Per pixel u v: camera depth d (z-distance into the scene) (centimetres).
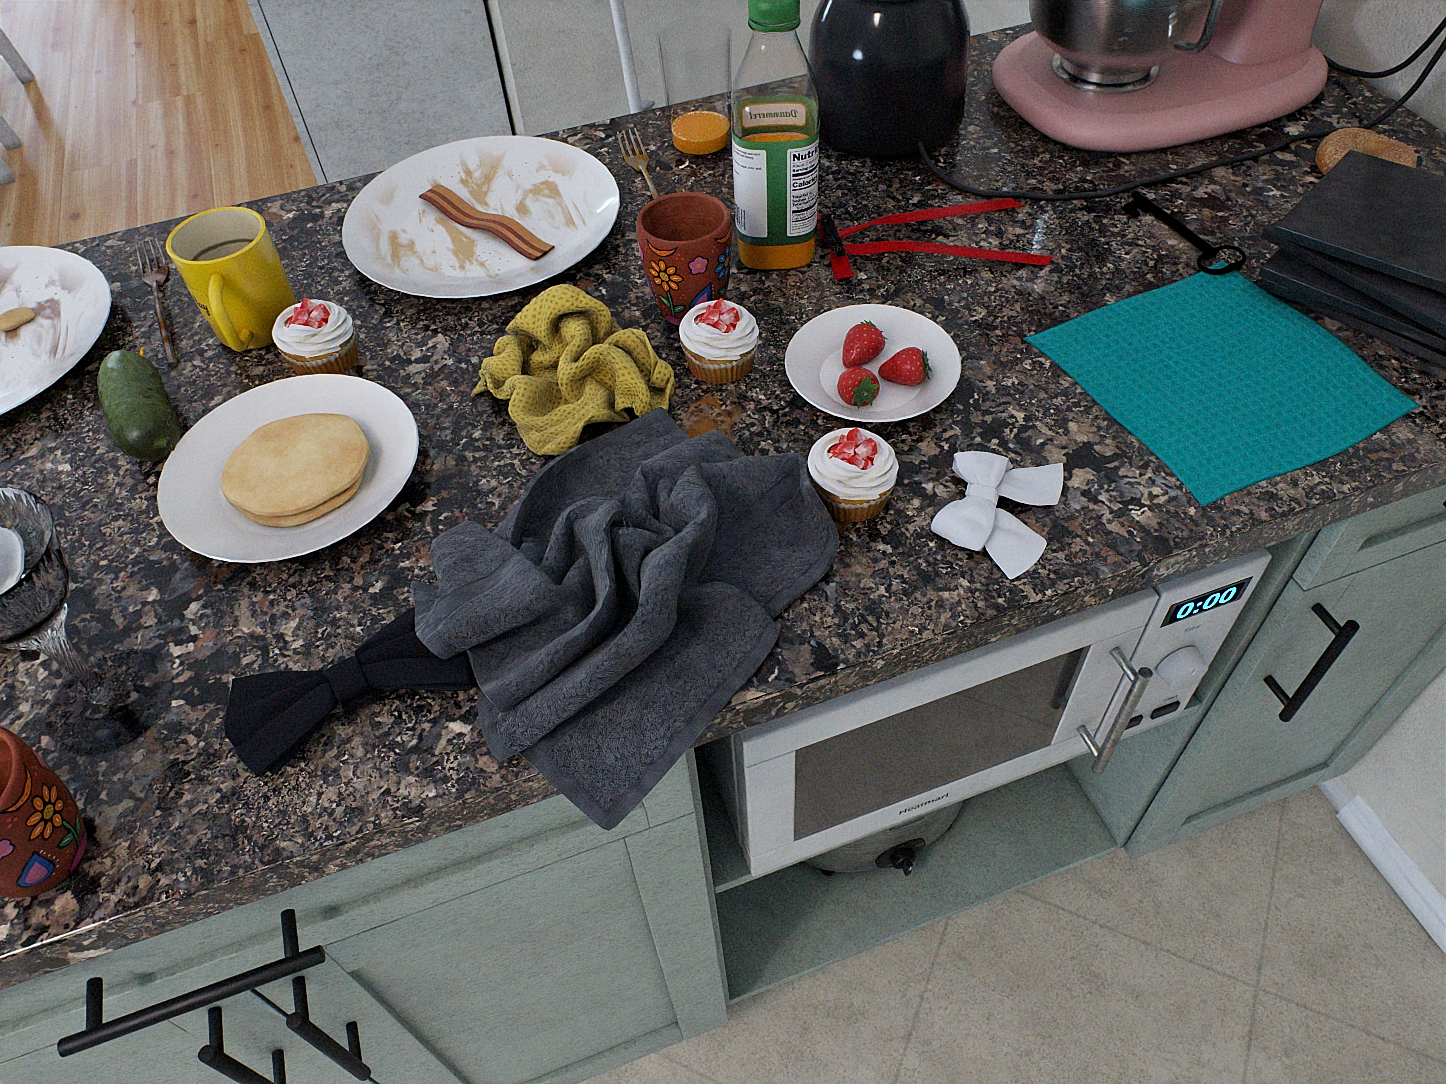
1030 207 102.6
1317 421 82.8
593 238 99.4
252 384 91.2
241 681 69.4
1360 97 112.5
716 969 115.5
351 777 67.1
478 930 88.4
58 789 61.1
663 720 68.2
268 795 66.5
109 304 95.5
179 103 307.8
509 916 88.6
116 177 283.8
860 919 138.5
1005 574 74.9
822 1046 139.9
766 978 134.3
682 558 67.6
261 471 80.8
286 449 82.1
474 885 80.4
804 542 76.9
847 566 75.9
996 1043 139.2
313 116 204.2
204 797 66.6
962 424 84.4
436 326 95.1
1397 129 108.4
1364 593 101.1
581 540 73.1
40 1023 72.8
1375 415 82.9
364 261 98.6
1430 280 84.6
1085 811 146.5
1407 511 92.4
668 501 74.7
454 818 67.0
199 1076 90.3
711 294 90.3
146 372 87.1
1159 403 84.8
